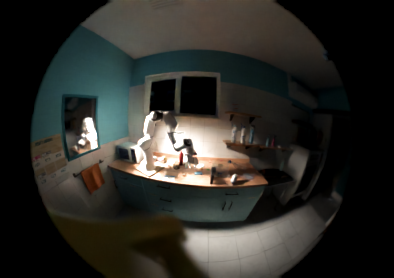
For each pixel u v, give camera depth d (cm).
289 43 31.0
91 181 63.4
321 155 67.4
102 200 77.2
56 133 24.5
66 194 26.3
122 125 130.0
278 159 132.4
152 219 16.2
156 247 11.7
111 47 56.8
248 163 133.4
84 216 38.0
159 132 142.2
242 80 111.8
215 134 134.9
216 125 131.8
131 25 37.8
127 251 6.6
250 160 138.4
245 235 79.3
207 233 93.6
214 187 85.6
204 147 140.8
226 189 89.0
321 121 73.1
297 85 78.1
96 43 31.6
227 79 114.5
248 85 112.5
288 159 121.5
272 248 39.6
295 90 83.4
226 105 123.9
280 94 106.4
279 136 123.3
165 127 139.5
